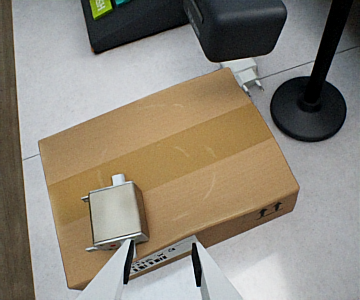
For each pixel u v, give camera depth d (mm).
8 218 1444
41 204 436
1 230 1424
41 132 486
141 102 385
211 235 346
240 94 374
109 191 310
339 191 388
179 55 511
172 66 504
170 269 378
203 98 377
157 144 360
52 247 408
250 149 342
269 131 347
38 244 412
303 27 502
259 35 235
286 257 366
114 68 518
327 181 396
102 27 517
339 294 342
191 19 260
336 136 419
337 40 314
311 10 514
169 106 378
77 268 313
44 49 559
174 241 316
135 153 359
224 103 370
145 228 307
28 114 504
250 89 467
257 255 371
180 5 499
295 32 499
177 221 323
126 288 375
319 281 350
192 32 528
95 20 529
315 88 382
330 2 516
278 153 336
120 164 356
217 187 331
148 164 352
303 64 474
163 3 490
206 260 163
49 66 541
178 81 490
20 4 622
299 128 414
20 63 554
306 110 415
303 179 401
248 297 354
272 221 385
